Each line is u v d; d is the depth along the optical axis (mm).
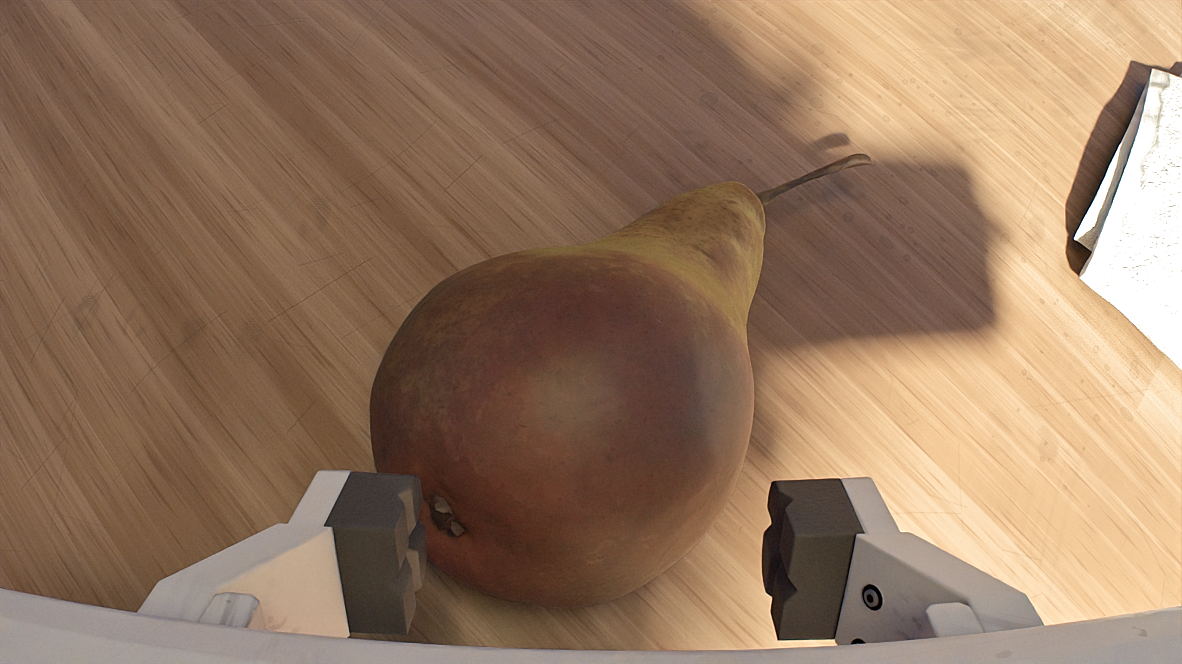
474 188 228
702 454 137
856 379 211
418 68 245
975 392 212
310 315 209
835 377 211
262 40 247
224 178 224
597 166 233
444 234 221
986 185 242
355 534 108
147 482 187
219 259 214
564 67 248
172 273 211
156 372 199
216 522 185
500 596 149
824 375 211
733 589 187
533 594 144
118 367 199
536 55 250
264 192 223
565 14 258
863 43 264
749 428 152
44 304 204
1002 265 230
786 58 257
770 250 226
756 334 215
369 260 216
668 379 135
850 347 215
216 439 193
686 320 143
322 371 203
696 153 238
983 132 252
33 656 67
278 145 230
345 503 113
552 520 131
